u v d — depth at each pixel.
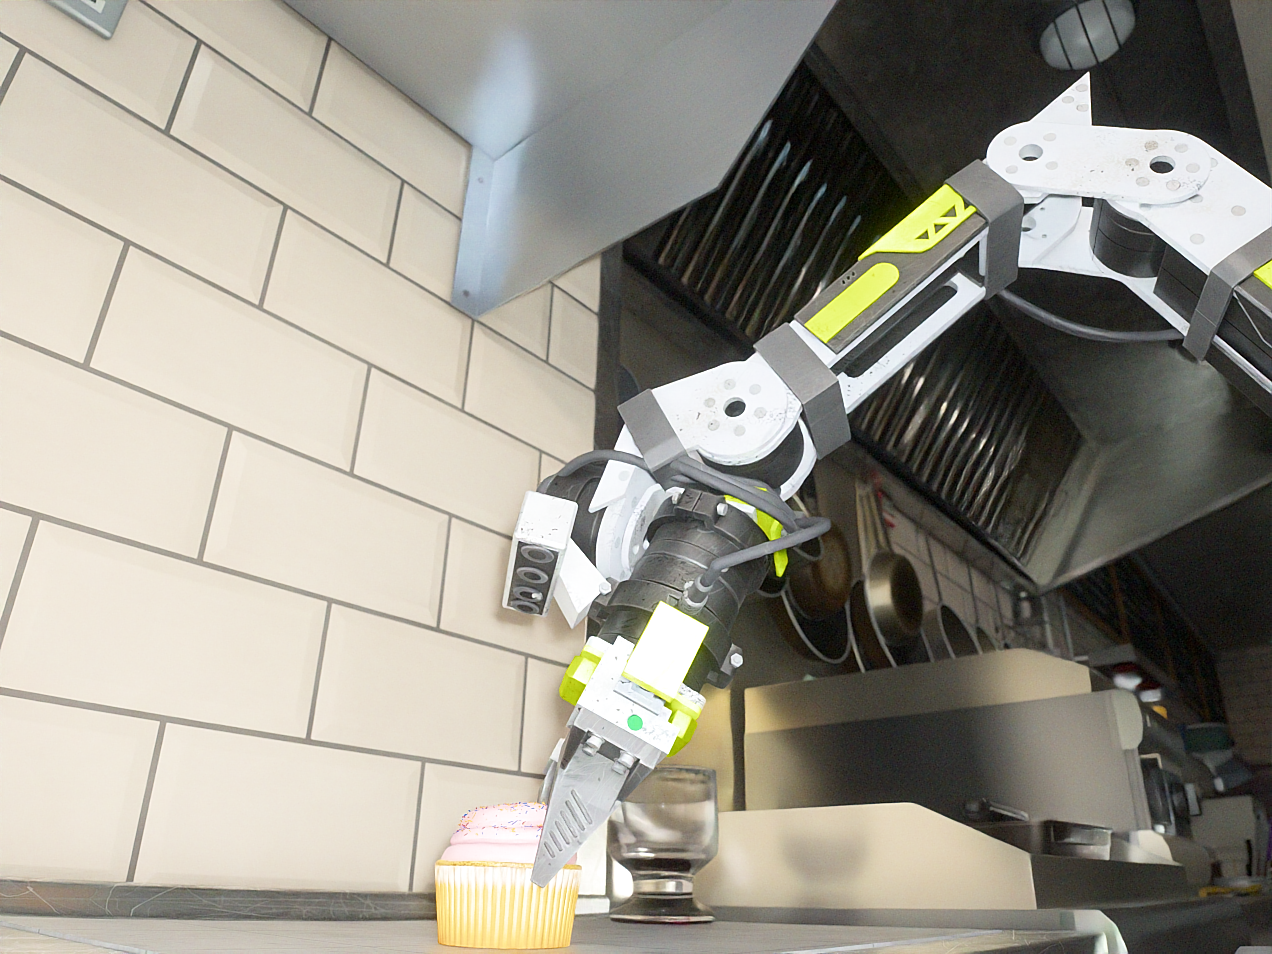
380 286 0.764
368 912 0.585
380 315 0.756
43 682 0.487
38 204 0.552
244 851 0.548
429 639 0.708
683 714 0.396
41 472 0.513
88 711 0.502
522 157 0.892
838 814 0.676
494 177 0.915
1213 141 1.754
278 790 0.577
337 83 0.785
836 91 1.649
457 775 0.695
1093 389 2.653
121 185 0.599
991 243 0.462
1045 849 0.876
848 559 1.686
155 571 0.552
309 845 0.583
